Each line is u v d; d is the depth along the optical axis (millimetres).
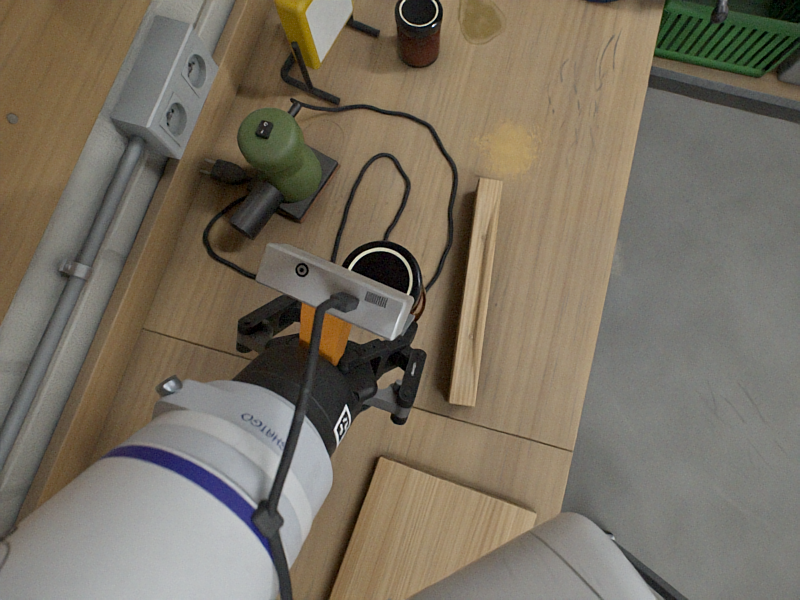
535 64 705
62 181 420
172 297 630
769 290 1568
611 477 1445
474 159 673
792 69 1598
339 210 656
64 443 536
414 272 360
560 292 636
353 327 624
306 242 647
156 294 630
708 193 1635
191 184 642
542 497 584
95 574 133
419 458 592
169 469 166
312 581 563
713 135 1679
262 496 179
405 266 363
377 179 666
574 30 718
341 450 593
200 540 153
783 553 1407
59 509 151
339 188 663
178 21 523
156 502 154
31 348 481
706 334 1536
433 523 560
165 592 139
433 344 621
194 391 207
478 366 572
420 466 590
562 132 683
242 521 167
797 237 1606
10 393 471
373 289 244
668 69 1595
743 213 1621
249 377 237
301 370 247
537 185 666
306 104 643
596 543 187
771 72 1595
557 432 600
